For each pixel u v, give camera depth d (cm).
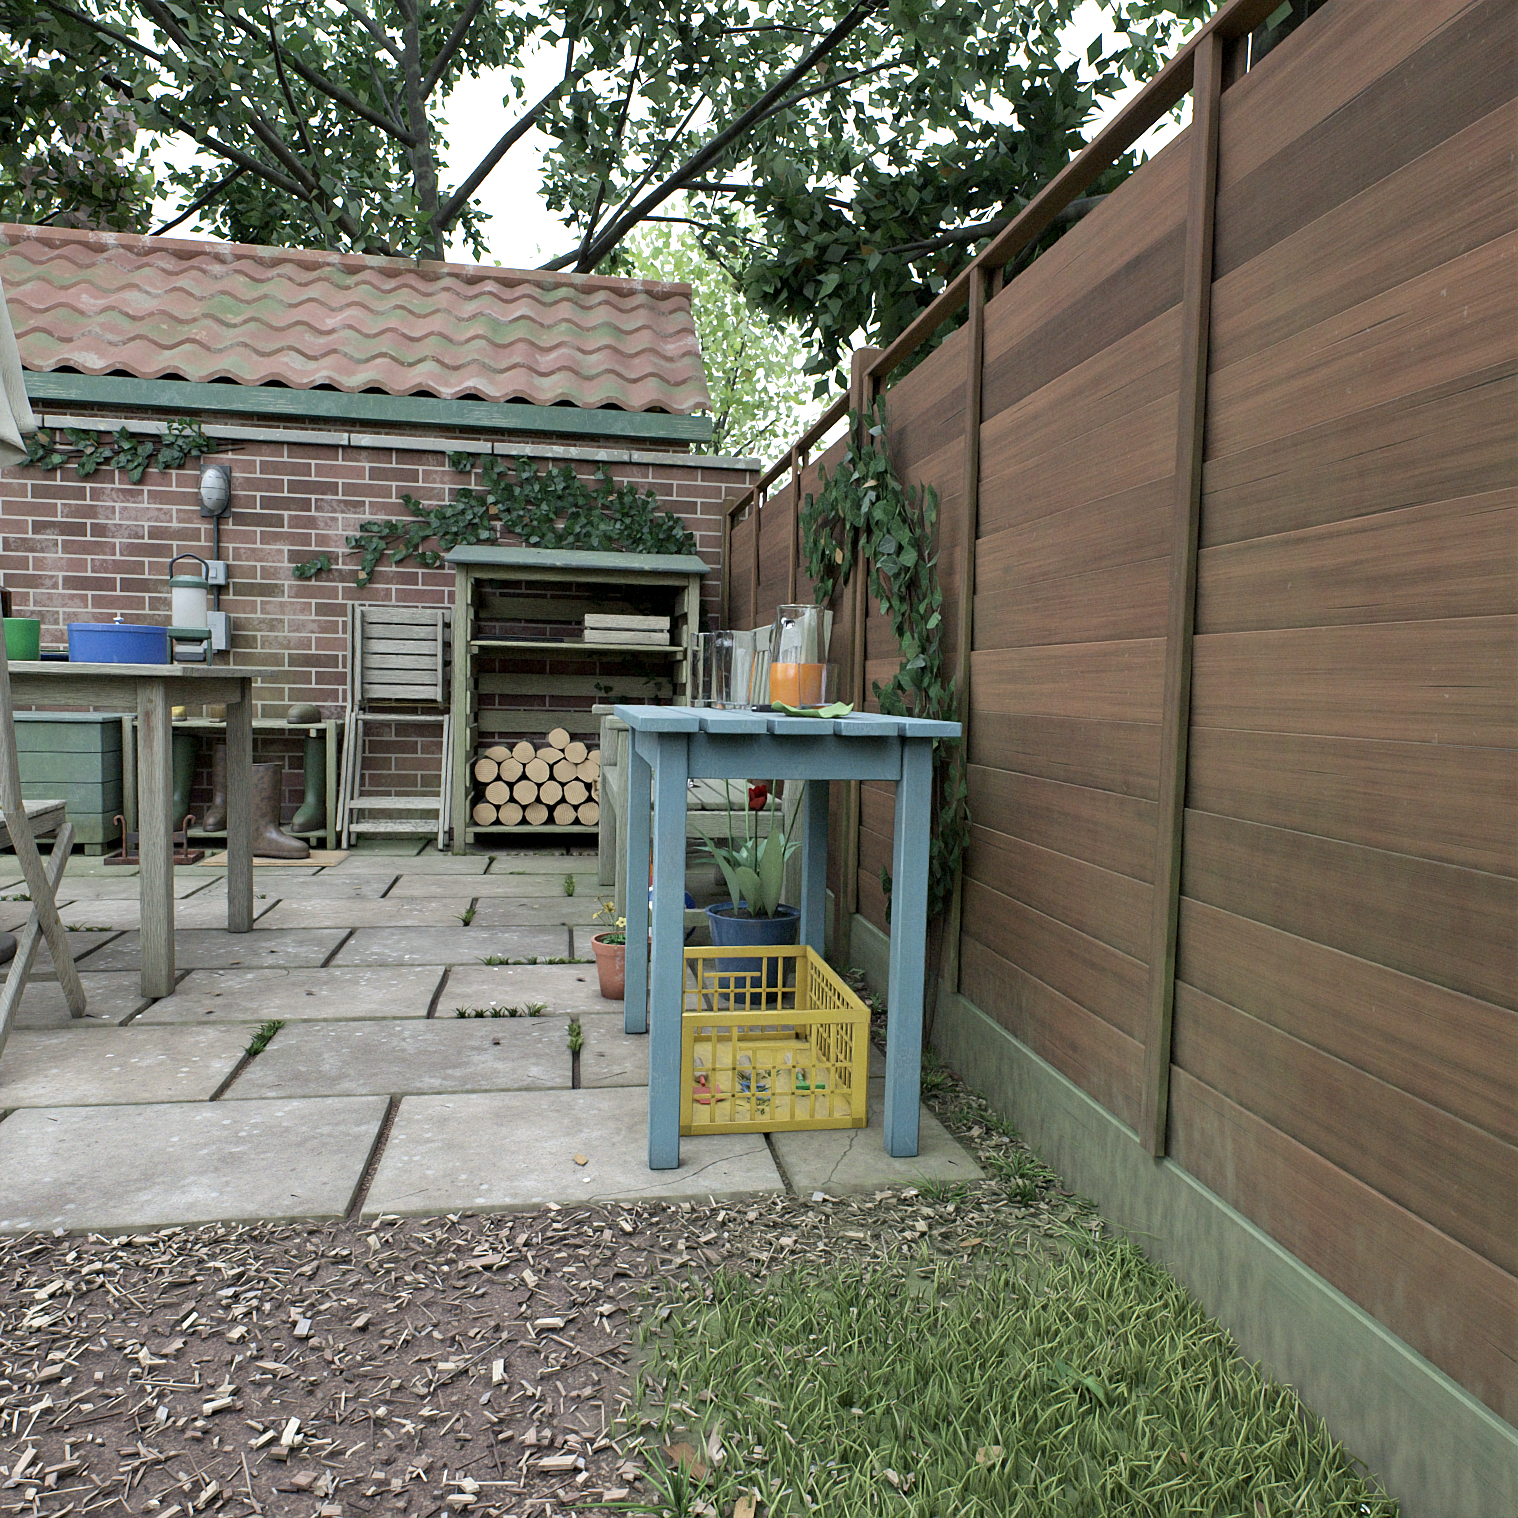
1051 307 176.1
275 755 490.0
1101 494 160.1
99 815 432.8
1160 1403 116.0
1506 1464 88.6
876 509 254.4
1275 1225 119.2
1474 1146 92.7
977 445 205.1
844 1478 103.1
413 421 515.1
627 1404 113.8
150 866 245.6
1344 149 109.9
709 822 278.0
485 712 502.0
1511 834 90.0
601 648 466.2
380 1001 249.3
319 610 488.7
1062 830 170.1
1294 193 117.5
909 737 168.8
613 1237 146.9
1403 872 100.7
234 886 311.0
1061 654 169.9
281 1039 222.5
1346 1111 108.2
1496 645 91.0
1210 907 130.7
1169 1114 139.6
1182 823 136.2
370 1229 148.0
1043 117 584.5
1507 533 90.3
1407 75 101.5
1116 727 153.6
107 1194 154.6
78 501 469.1
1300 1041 114.8
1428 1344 98.2
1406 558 101.2
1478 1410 91.6
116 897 356.4
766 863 251.0
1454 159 96.0
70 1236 145.3
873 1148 176.8
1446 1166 95.9
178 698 257.4
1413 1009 99.6
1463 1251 93.5
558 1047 221.7
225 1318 127.3
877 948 265.2
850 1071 194.0
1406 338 101.8
